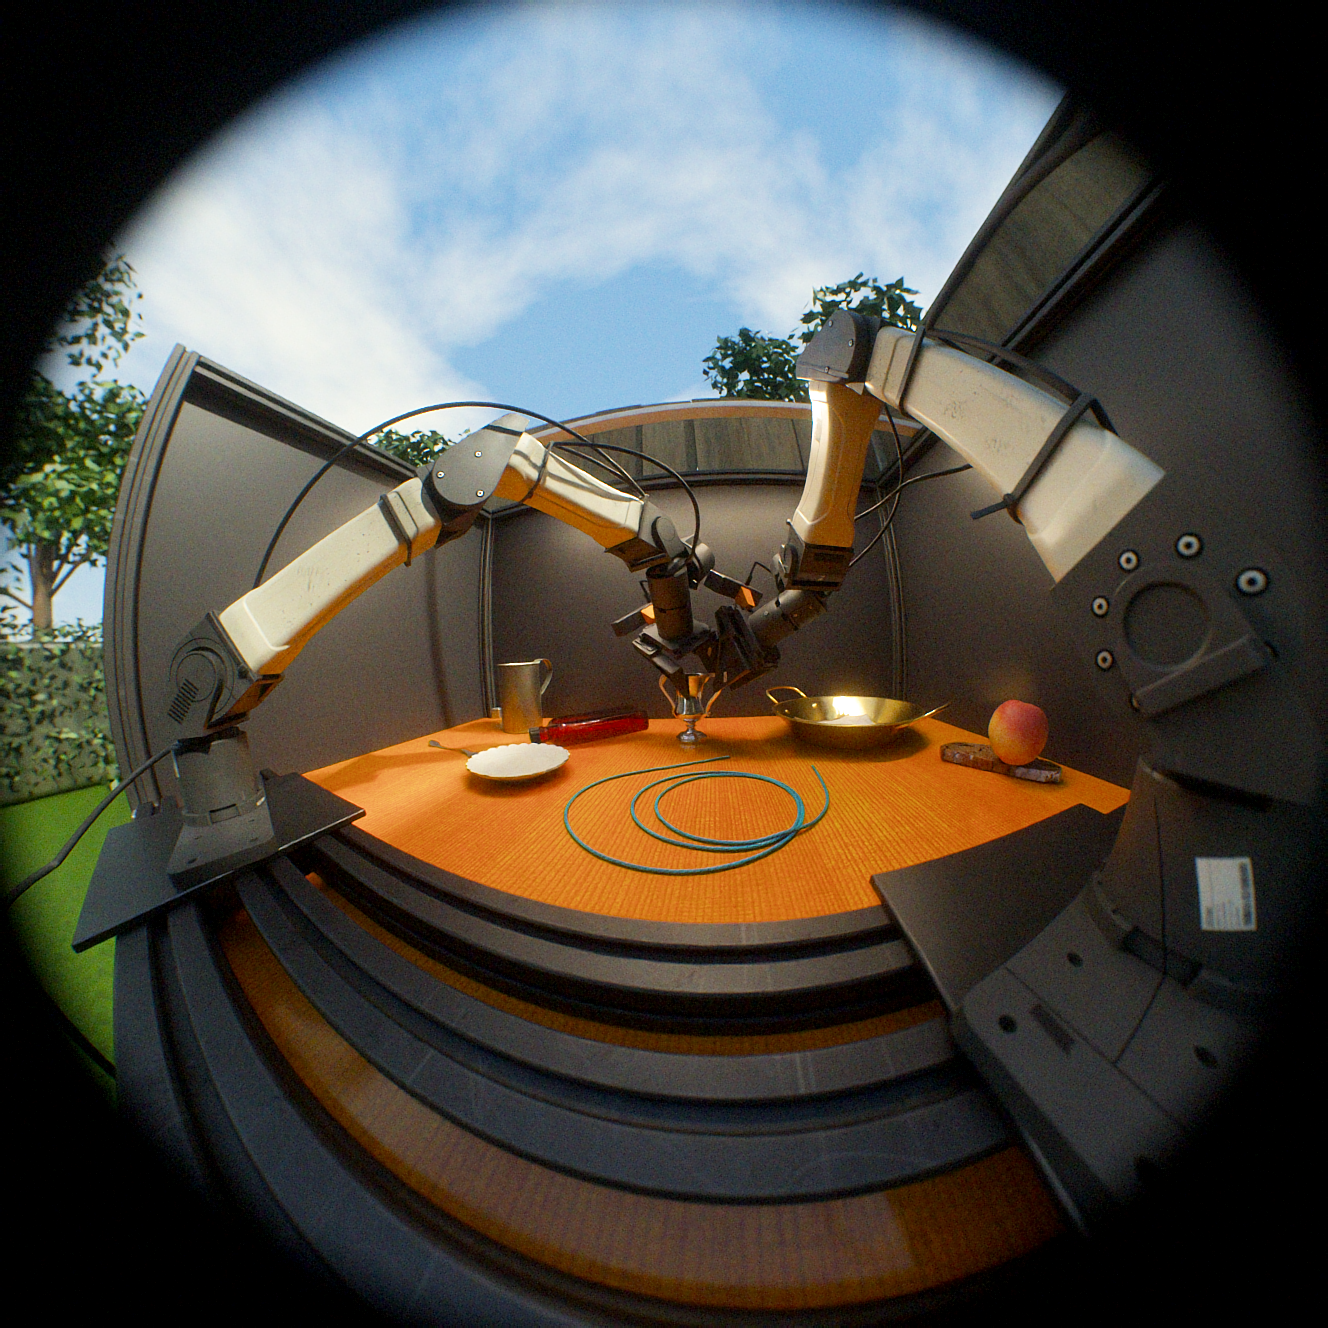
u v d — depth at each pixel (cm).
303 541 26.2
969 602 40.0
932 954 5.9
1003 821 16.1
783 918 14.4
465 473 19.9
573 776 39.9
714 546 71.7
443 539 24.2
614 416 46.4
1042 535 6.0
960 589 42.1
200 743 6.1
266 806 10.2
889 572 64.9
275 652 11.1
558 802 31.9
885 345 10.2
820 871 18.2
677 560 44.1
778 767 40.1
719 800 32.0
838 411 20.0
